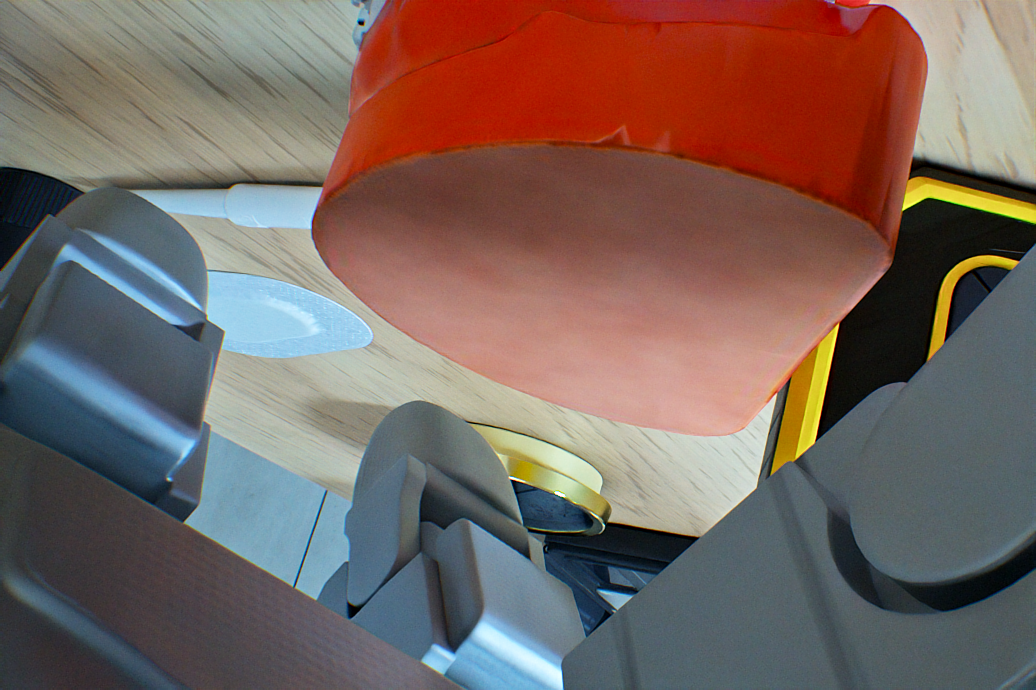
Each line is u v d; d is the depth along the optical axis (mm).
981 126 191
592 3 112
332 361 371
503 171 109
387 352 352
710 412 156
